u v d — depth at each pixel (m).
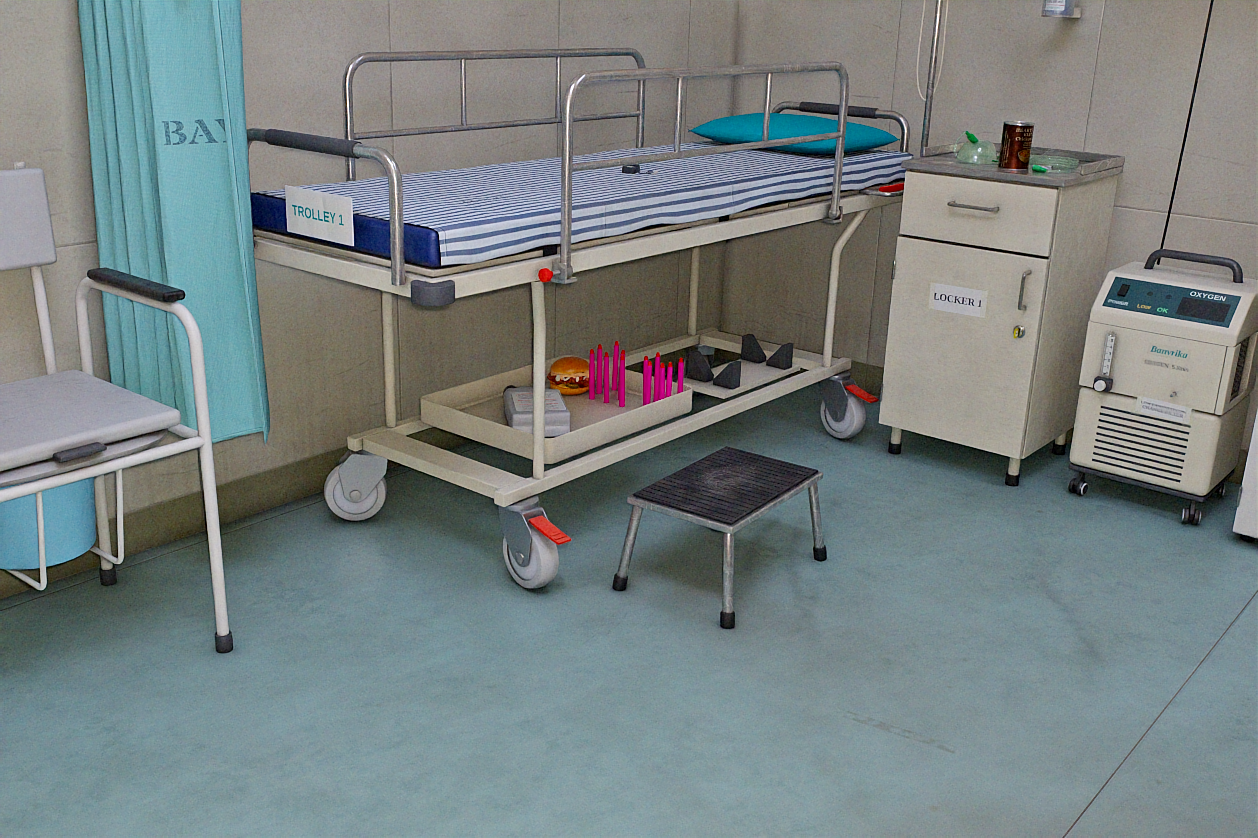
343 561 2.775
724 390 3.328
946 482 3.350
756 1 4.002
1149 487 3.155
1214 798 2.042
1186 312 3.020
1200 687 2.376
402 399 3.296
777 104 3.891
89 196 2.509
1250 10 3.122
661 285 4.067
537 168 3.039
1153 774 2.101
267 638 2.440
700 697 2.285
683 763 2.088
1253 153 3.194
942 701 2.299
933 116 3.715
